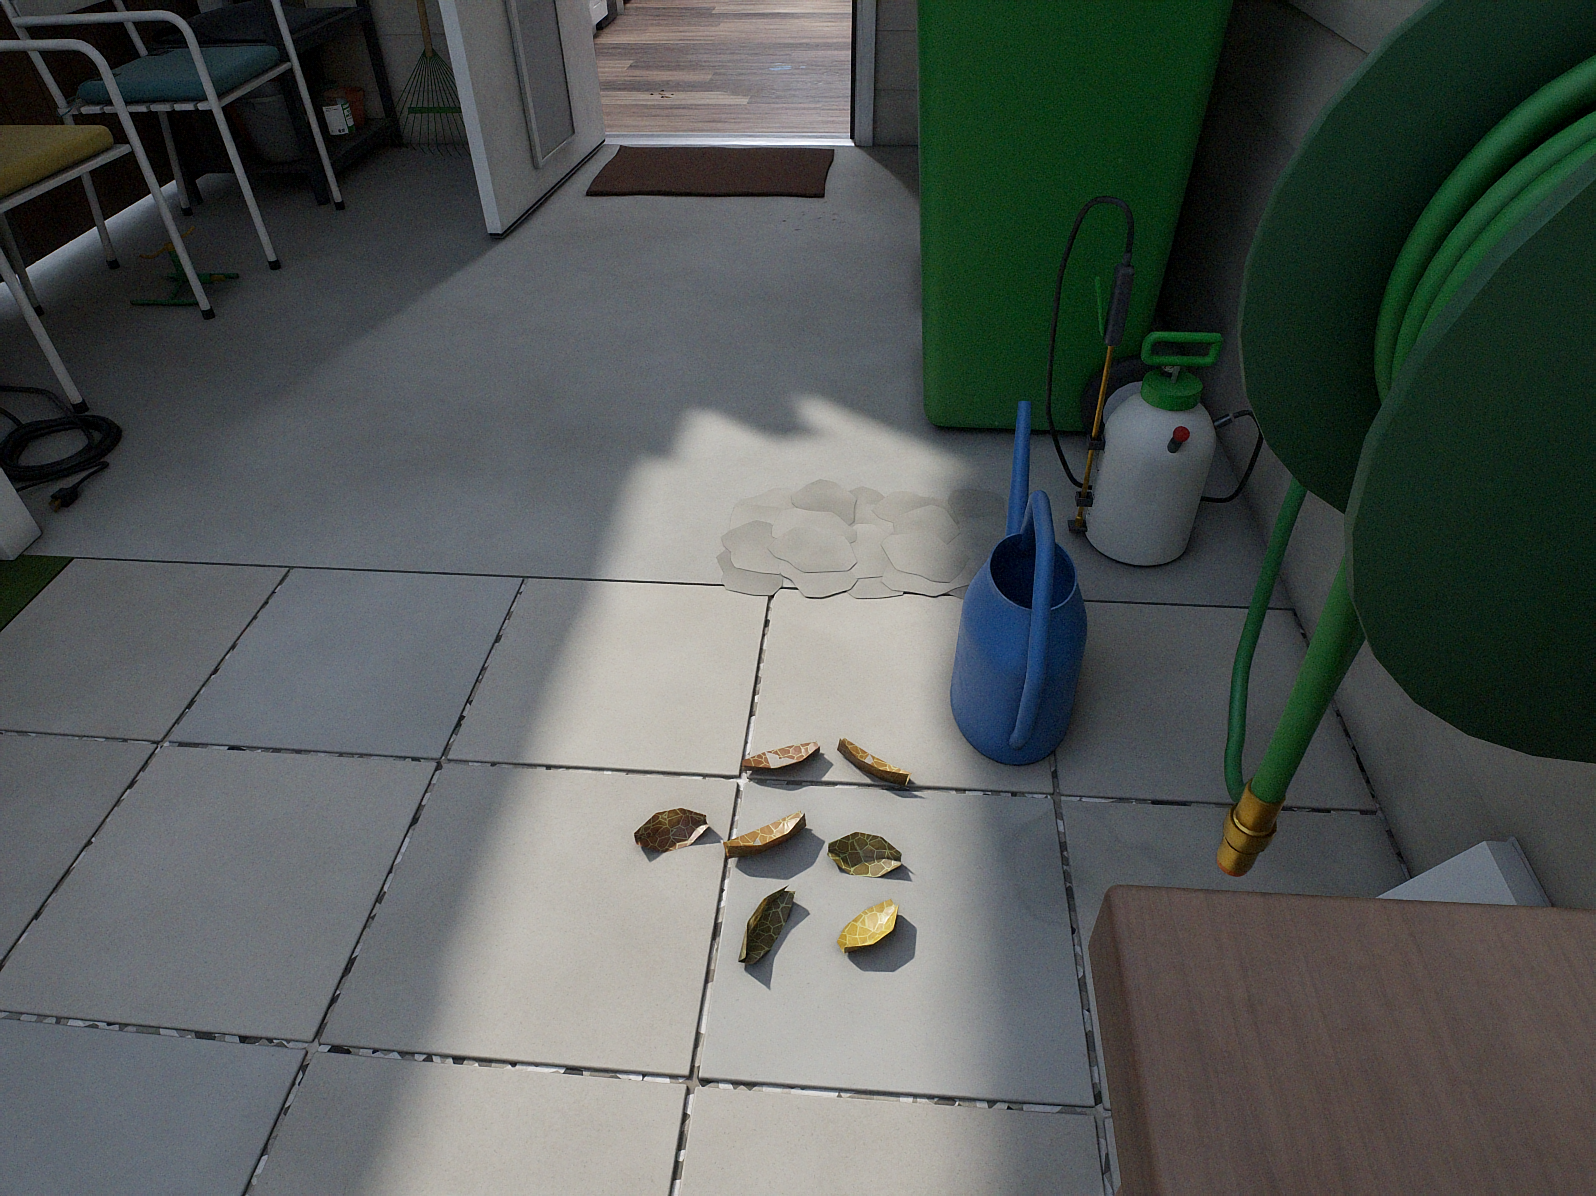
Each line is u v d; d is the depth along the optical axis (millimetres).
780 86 4027
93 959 1114
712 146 3413
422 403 2077
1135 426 1495
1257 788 650
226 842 1236
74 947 1125
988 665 1233
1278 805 649
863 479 1830
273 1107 987
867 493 1793
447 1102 991
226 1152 954
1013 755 1295
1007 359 1815
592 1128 970
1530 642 480
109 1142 961
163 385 2165
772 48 4568
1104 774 1297
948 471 1846
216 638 1528
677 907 1158
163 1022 1056
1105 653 1470
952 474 1838
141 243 2837
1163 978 178
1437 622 477
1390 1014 172
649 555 1668
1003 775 1299
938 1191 922
